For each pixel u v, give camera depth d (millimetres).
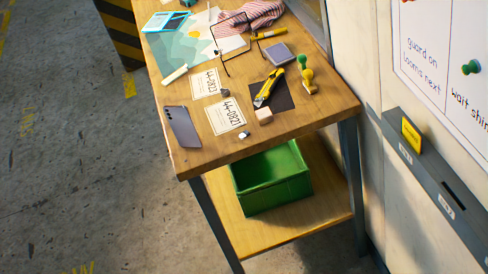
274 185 1875
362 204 1820
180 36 1938
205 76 1707
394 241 1664
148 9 2181
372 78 1293
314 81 1560
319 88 1530
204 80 1691
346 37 1371
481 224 904
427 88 958
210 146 1452
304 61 1548
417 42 924
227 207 2035
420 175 1070
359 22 1228
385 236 1759
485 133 800
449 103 889
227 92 1596
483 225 901
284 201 1966
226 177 2156
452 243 1156
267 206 1960
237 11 1925
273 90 1571
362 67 1337
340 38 1426
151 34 2003
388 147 1374
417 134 1036
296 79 1587
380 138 1408
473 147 859
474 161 869
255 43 1788
